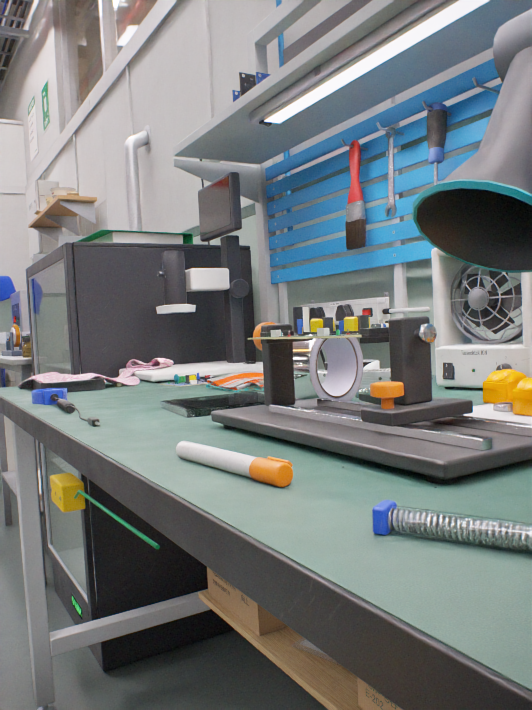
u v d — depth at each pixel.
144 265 1.593
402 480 0.409
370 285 1.391
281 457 0.500
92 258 1.525
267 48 1.693
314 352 0.746
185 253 1.650
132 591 1.593
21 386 1.300
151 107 2.476
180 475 0.455
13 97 5.265
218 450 0.467
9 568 2.310
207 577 1.701
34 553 1.363
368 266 1.307
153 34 2.397
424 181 1.151
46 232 3.833
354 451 0.455
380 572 0.261
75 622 1.810
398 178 1.210
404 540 0.297
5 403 1.095
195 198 2.170
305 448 0.531
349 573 0.261
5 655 1.668
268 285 1.655
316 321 0.606
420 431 0.450
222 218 1.426
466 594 0.235
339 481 0.415
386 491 0.384
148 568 1.614
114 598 1.569
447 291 0.918
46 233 3.834
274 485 0.409
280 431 0.545
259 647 1.294
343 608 0.242
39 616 1.370
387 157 1.232
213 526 0.345
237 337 1.483
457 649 0.196
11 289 4.803
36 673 1.368
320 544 0.298
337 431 0.504
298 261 1.636
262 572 0.299
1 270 4.879
